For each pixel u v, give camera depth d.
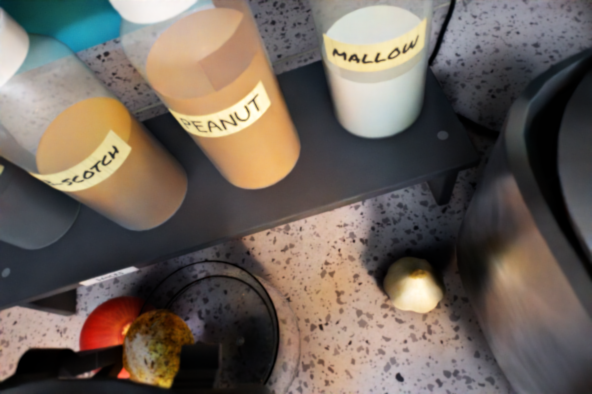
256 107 0.260
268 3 0.444
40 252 0.369
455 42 0.471
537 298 0.198
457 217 0.384
